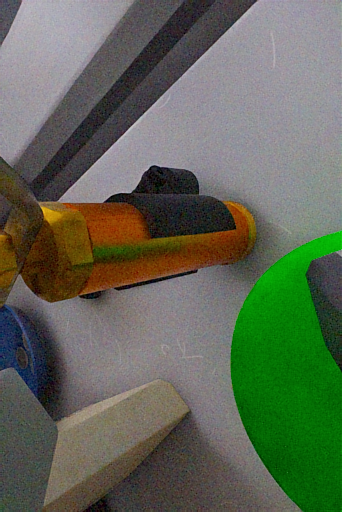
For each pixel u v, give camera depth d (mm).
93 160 428
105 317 308
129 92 333
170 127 239
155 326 268
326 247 79
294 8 179
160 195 162
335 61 169
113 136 394
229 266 220
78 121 347
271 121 193
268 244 201
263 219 202
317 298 61
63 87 307
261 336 90
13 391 72
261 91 195
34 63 333
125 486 314
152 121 249
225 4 274
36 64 331
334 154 174
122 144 272
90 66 286
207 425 245
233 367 98
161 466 280
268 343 89
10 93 369
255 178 202
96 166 295
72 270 118
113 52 280
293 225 191
